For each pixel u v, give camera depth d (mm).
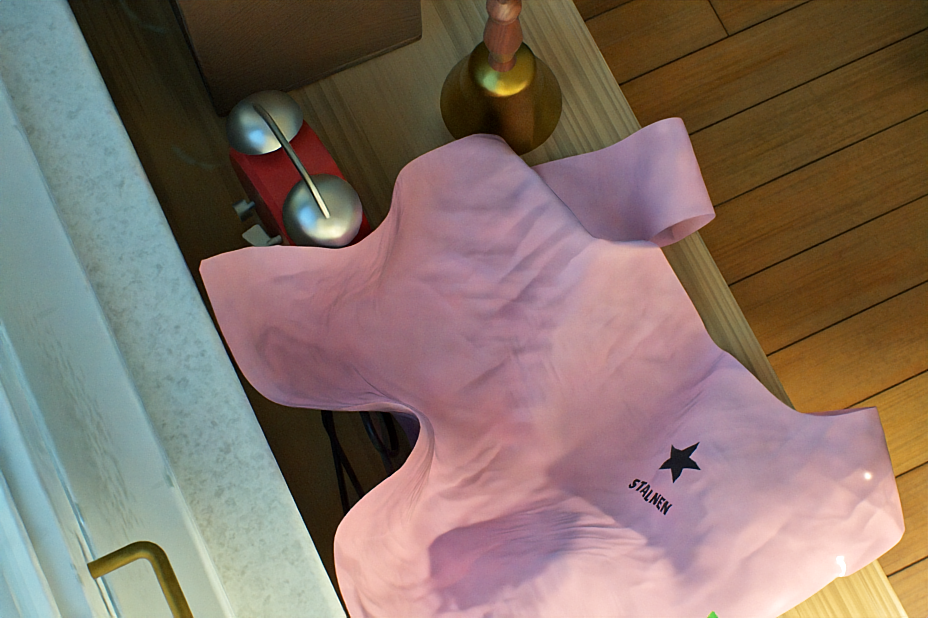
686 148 1024
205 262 891
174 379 874
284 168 951
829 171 1916
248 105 946
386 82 1081
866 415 983
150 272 890
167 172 1065
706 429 978
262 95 950
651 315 1011
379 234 966
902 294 1875
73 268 867
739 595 918
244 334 908
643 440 1008
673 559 937
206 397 872
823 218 1900
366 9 1014
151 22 1094
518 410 1003
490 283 1017
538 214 1001
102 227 898
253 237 976
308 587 844
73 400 848
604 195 1055
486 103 1031
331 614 841
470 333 1018
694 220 1039
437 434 1011
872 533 958
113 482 836
